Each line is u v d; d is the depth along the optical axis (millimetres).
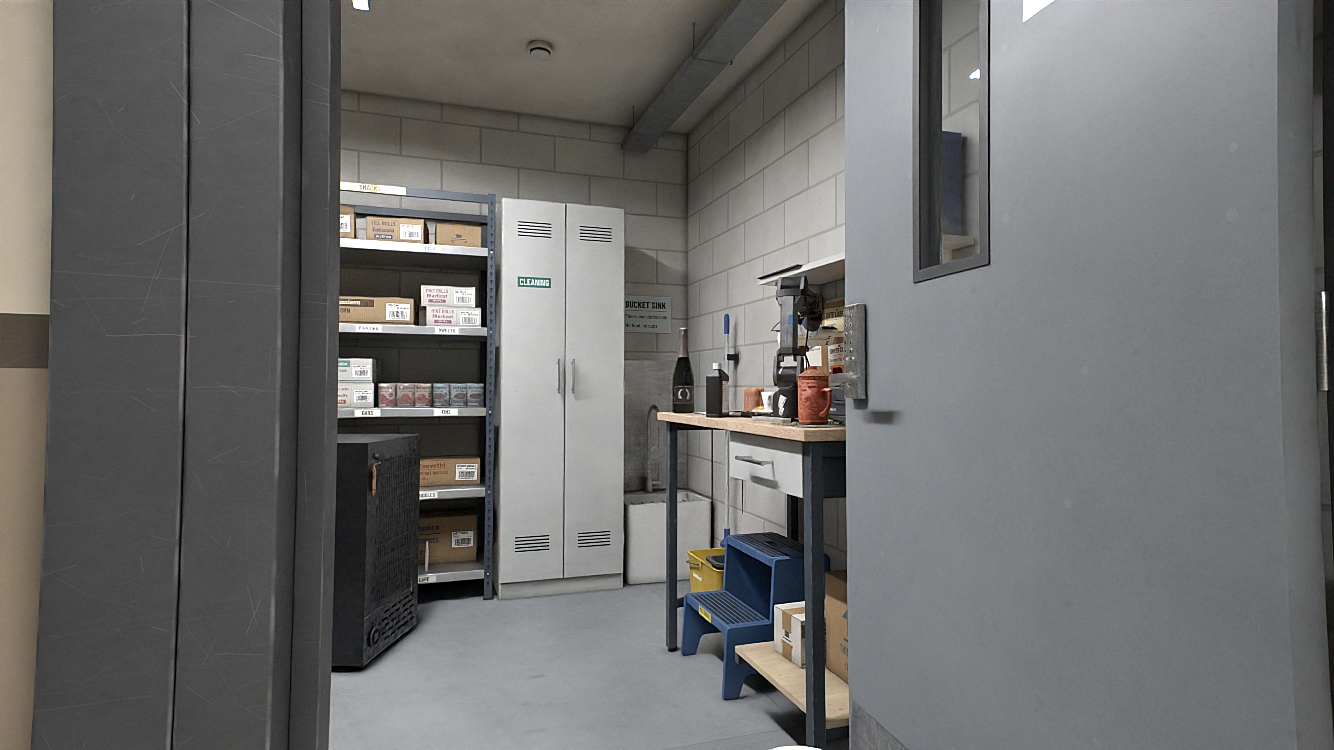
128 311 290
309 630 346
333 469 378
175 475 294
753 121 3321
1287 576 719
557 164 3923
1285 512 720
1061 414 997
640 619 3016
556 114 3873
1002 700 1114
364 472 2487
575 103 3722
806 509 1697
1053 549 1011
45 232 293
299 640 344
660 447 3776
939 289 1276
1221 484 781
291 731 342
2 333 287
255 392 304
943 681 1261
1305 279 734
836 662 1935
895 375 1417
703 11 2817
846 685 1876
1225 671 778
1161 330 850
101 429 287
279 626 315
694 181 4054
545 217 3388
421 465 3344
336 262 380
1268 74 741
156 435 292
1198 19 815
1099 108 942
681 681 2390
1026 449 1063
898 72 1421
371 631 2526
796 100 2933
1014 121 1096
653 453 4048
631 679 2406
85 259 287
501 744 1979
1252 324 751
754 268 3289
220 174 302
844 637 1895
